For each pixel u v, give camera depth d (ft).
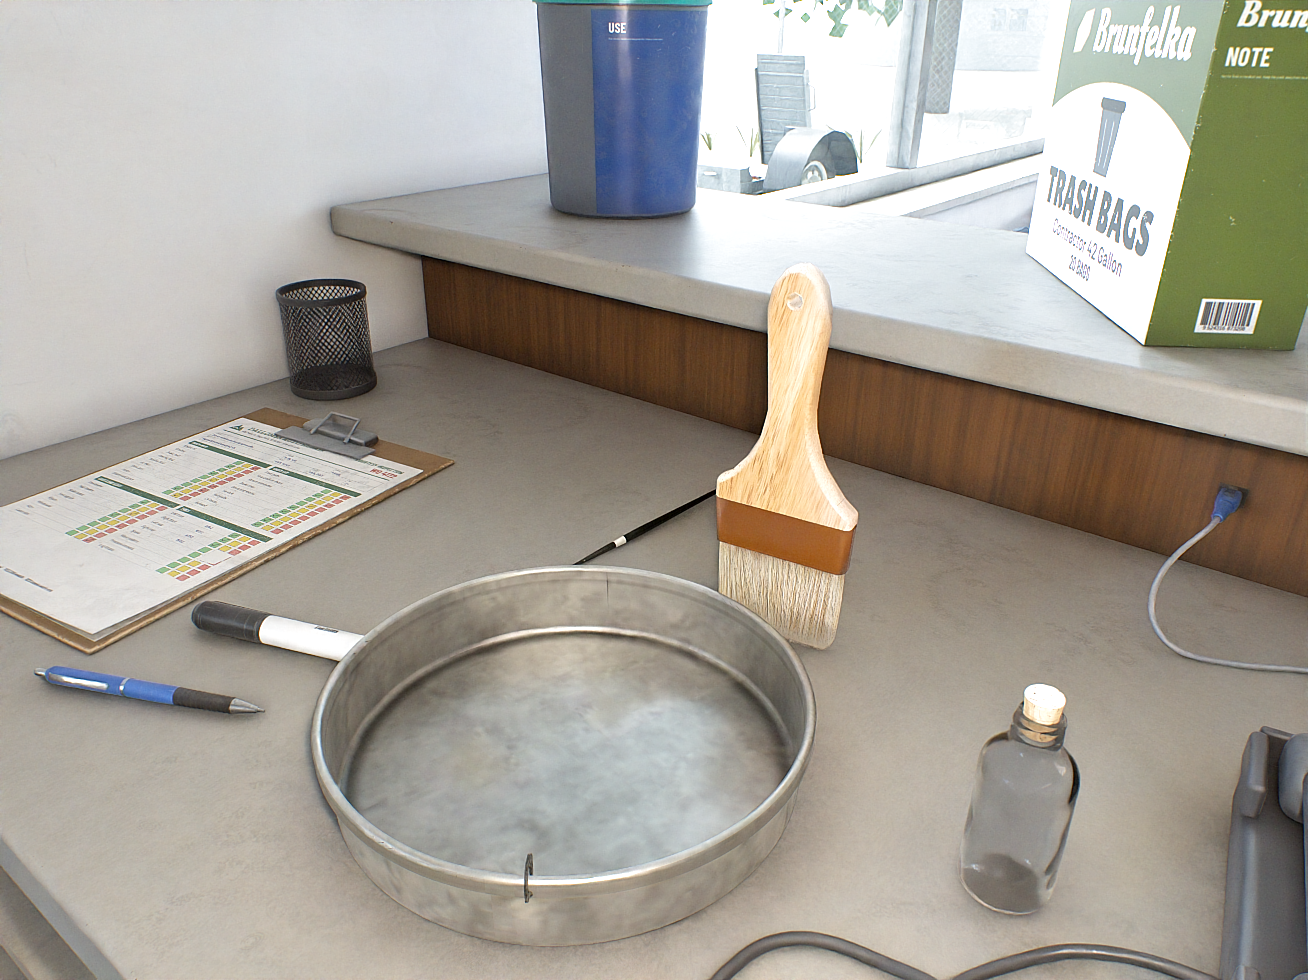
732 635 1.817
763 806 1.337
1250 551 2.165
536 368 3.400
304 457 2.667
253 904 1.356
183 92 2.786
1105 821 1.518
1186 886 1.407
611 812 1.516
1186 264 1.893
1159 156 1.925
